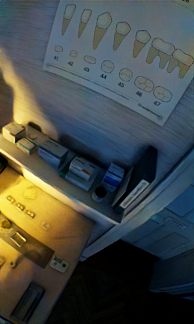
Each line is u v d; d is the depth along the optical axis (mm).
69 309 1106
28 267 636
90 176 593
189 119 433
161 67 379
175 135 482
